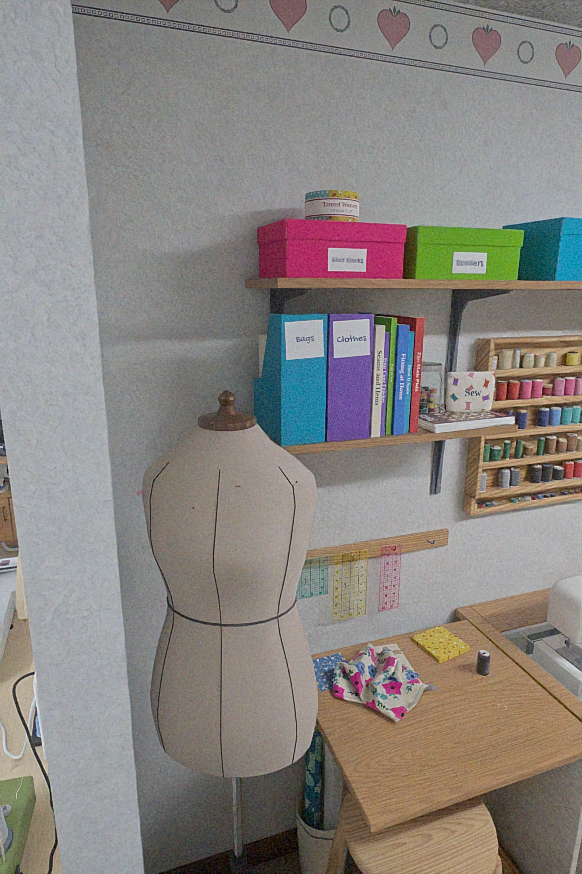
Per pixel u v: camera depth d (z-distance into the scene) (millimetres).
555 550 1793
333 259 1089
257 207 1215
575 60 1386
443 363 1475
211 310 1236
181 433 1281
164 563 948
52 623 620
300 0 1141
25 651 1495
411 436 1231
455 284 1152
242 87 1146
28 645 1520
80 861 709
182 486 955
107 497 606
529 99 1371
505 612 1670
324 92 1203
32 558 595
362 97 1233
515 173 1408
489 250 1202
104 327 1169
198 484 948
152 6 1057
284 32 1146
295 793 1671
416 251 1154
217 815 1591
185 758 1070
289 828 1698
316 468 1423
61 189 521
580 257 1271
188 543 925
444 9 1245
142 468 1270
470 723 1243
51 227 525
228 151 1167
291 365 1102
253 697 1018
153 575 1344
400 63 1242
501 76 1330
